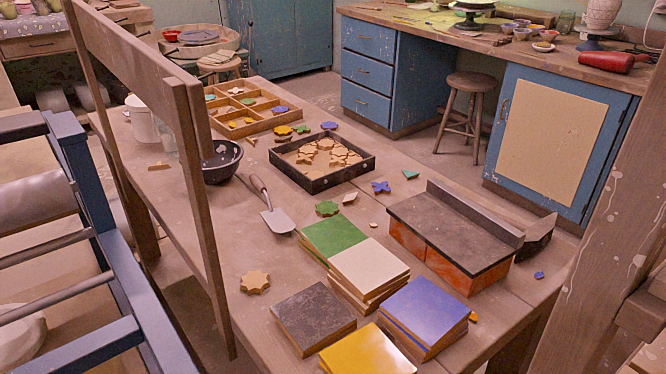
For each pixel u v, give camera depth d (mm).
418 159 2744
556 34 2100
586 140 1876
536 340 924
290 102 1367
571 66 1836
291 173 1038
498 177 2311
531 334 887
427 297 681
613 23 2173
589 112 1827
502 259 726
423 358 619
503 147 2218
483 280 735
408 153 2809
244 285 745
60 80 3213
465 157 2767
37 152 1034
